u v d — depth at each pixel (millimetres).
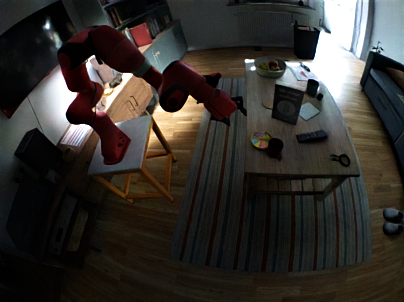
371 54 987
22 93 689
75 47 356
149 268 969
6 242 530
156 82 610
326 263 714
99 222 1245
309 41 1743
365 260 596
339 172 613
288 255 832
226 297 775
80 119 636
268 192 991
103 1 969
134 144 912
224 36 2470
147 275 940
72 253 886
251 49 2421
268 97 984
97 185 1080
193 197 1214
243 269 858
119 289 889
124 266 996
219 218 1085
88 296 850
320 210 927
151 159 1513
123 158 871
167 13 2202
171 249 1023
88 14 1005
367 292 439
